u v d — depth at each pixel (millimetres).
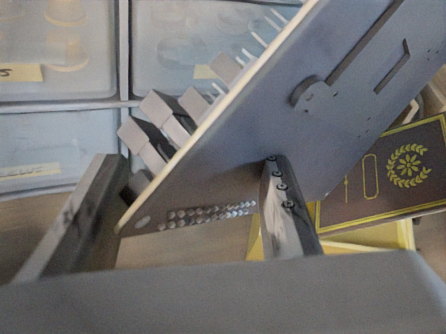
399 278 74
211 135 93
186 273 66
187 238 293
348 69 123
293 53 96
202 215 121
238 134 103
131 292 61
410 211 248
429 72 231
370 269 74
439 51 201
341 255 76
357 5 105
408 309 68
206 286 64
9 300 57
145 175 106
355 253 77
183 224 112
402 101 230
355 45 122
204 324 58
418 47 166
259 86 95
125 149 280
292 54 96
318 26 96
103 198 97
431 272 83
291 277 69
